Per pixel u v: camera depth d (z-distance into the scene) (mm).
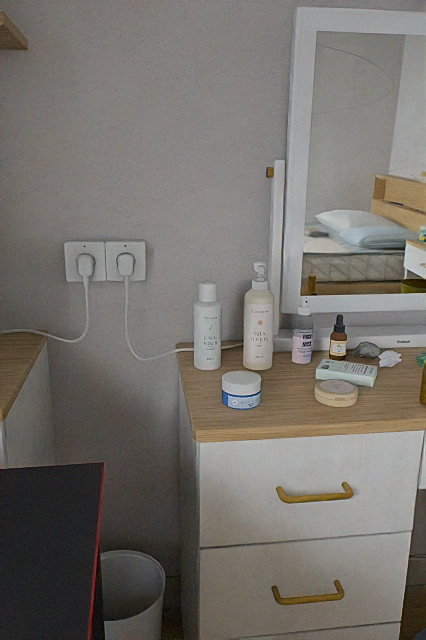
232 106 1135
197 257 1209
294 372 1058
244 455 854
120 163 1136
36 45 1059
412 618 1410
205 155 1154
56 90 1084
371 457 884
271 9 1095
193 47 1095
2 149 1100
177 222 1183
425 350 1192
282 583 928
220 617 931
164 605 1431
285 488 879
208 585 910
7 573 516
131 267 1136
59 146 1112
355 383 999
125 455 1315
